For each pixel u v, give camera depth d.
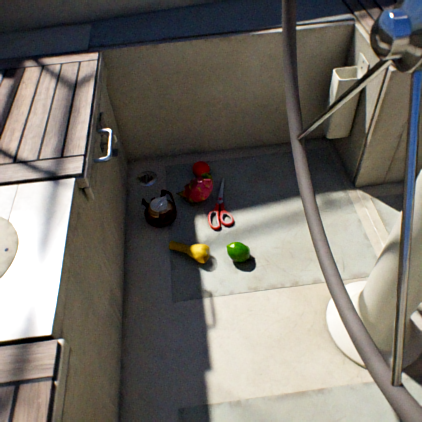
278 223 1.205
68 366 0.578
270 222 1.209
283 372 0.926
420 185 0.613
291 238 1.167
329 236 1.165
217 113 1.310
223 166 1.375
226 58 1.167
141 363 0.956
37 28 1.195
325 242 0.750
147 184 1.334
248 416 0.869
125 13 1.224
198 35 1.126
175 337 0.993
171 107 1.272
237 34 1.124
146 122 1.304
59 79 1.004
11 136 0.865
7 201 0.744
